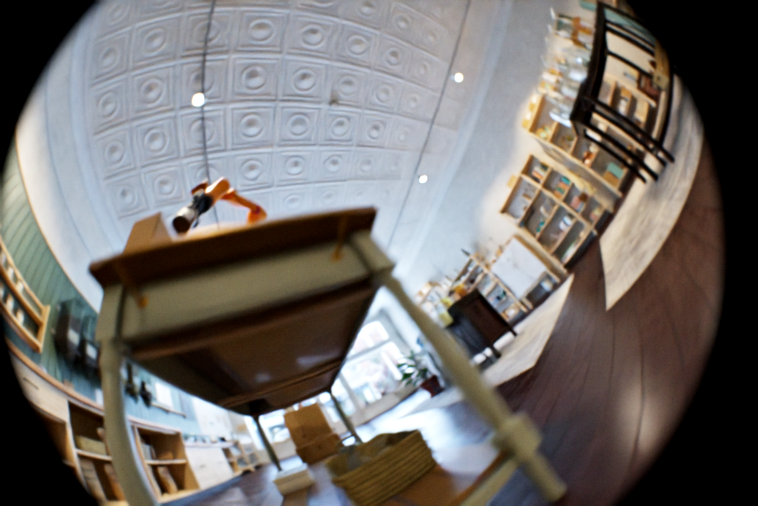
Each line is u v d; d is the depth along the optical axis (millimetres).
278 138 2391
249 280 381
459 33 2139
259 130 2191
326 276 432
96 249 1298
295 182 2962
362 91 2441
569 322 973
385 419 3387
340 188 3454
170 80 1190
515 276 3396
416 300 417
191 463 1073
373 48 2023
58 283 558
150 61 882
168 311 281
